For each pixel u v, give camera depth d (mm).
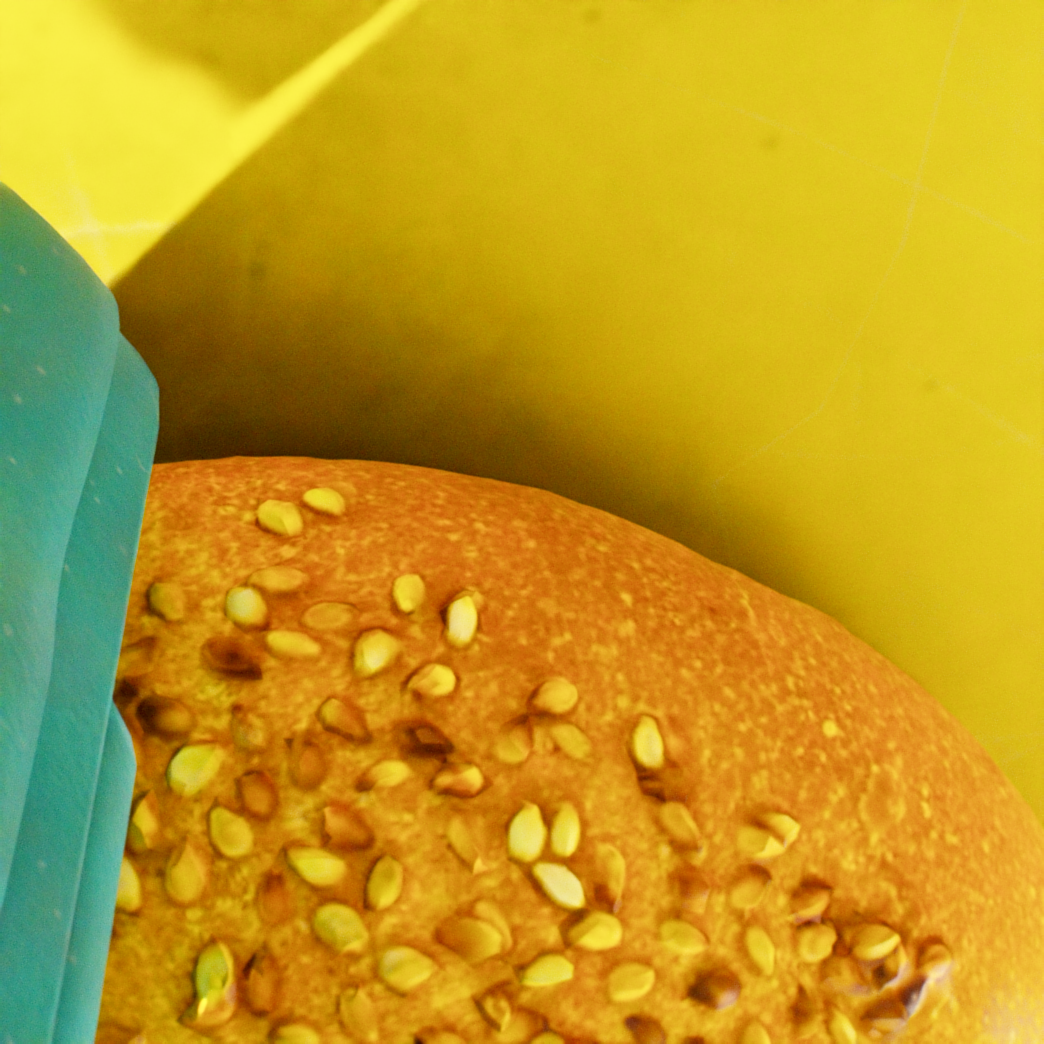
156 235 95
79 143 93
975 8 93
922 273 99
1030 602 108
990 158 96
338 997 77
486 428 101
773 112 94
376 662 81
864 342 100
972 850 90
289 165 94
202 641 82
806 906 83
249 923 78
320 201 95
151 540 86
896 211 97
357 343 98
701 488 103
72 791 60
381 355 99
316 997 77
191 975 77
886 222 97
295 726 80
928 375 101
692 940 80
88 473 71
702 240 97
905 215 97
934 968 85
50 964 55
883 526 105
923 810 88
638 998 79
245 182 94
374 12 91
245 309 97
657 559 90
